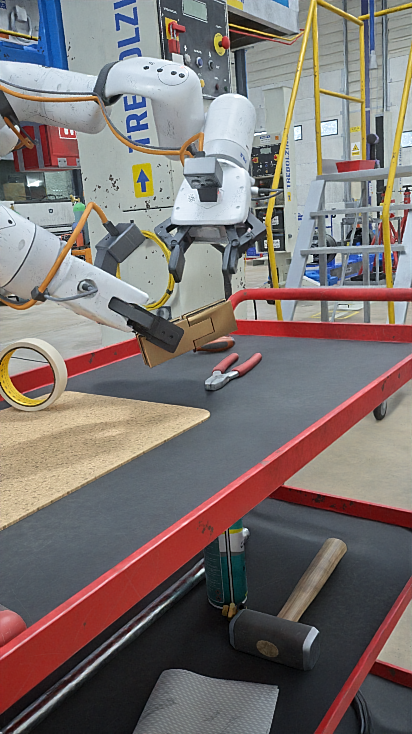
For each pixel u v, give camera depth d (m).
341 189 17.166
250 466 0.592
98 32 2.107
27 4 3.078
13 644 0.320
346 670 0.793
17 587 0.423
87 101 0.926
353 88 16.391
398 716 1.140
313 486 2.567
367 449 2.904
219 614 0.925
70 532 0.493
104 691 0.792
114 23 1.966
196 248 2.137
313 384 0.846
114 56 1.997
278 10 4.868
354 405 0.684
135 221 2.112
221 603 0.933
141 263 2.142
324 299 1.187
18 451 0.676
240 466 0.594
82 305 0.645
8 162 13.766
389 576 0.983
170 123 0.896
